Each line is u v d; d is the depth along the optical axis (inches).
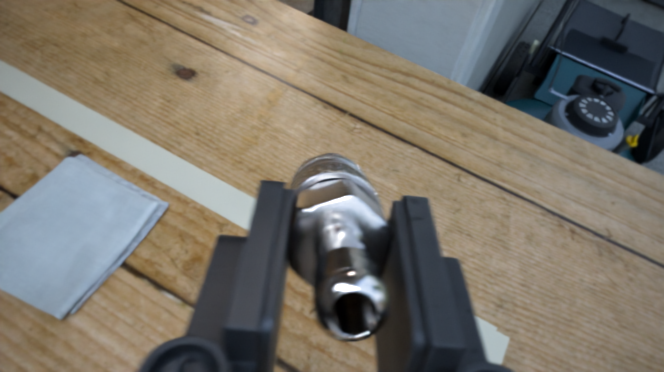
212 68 21.48
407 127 20.75
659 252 18.44
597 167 20.66
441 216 18.25
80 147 18.19
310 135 19.85
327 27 24.13
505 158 20.35
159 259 15.95
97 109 19.35
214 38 22.66
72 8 22.73
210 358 2.68
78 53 21.06
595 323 16.41
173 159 18.35
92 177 17.00
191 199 17.42
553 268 17.49
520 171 20.02
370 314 2.88
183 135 19.09
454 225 18.08
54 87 19.77
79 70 20.48
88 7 22.91
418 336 2.85
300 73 21.95
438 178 19.31
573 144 21.30
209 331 2.99
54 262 15.15
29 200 16.41
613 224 18.97
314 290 2.99
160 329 14.64
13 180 17.04
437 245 3.45
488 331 15.79
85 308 14.75
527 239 18.09
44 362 13.75
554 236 18.31
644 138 61.56
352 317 2.97
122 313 14.79
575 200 19.46
